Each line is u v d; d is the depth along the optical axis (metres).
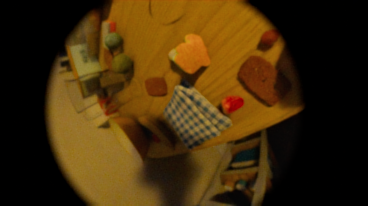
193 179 0.659
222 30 0.113
